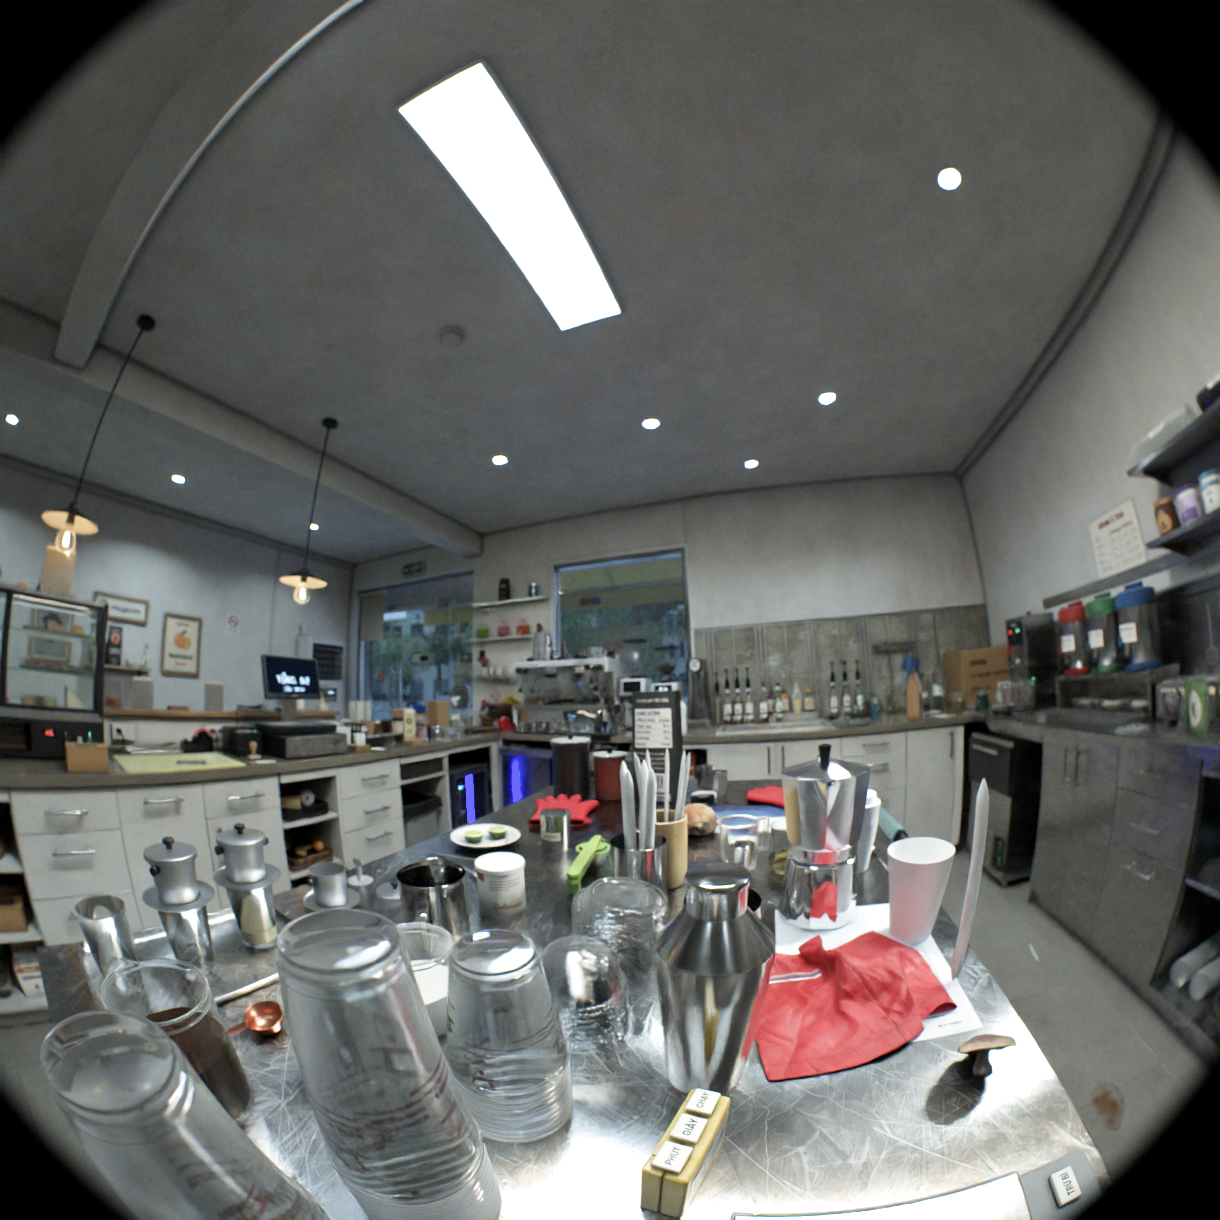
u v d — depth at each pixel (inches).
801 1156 5.16
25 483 53.29
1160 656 30.41
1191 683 18.88
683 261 53.16
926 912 14.11
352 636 195.65
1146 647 32.29
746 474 126.56
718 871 11.09
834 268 50.08
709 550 139.34
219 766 48.47
